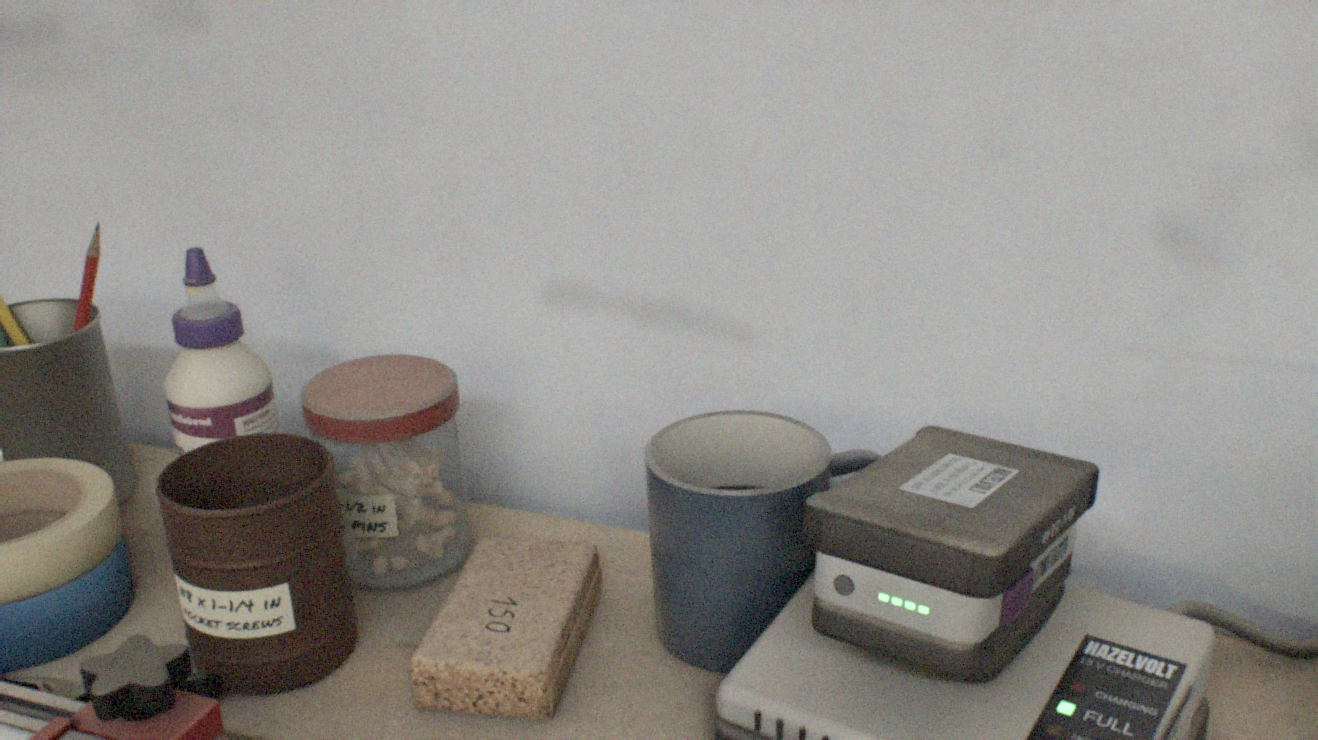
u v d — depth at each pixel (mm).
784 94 672
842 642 578
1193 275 634
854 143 668
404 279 800
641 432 781
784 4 654
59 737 477
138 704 476
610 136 715
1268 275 622
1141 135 618
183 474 643
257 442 661
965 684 550
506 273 772
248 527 597
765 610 621
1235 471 663
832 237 692
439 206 771
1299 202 605
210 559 603
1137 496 687
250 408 736
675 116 697
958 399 702
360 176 783
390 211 785
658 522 624
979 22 624
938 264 677
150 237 860
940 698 545
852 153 671
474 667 604
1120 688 538
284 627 620
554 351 781
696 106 691
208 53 788
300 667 632
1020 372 684
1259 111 596
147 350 899
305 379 859
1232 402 650
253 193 816
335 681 643
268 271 835
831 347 716
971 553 490
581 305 763
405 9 730
